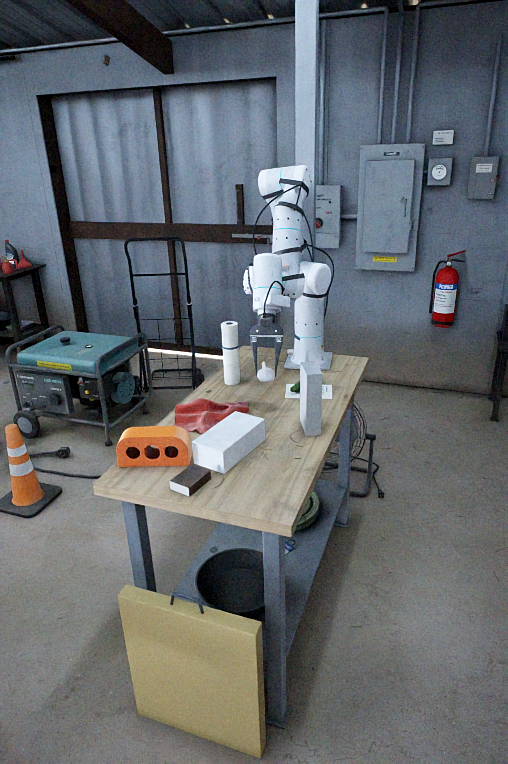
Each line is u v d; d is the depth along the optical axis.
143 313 4.907
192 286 4.623
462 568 2.370
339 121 3.563
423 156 3.378
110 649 2.046
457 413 3.693
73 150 4.534
